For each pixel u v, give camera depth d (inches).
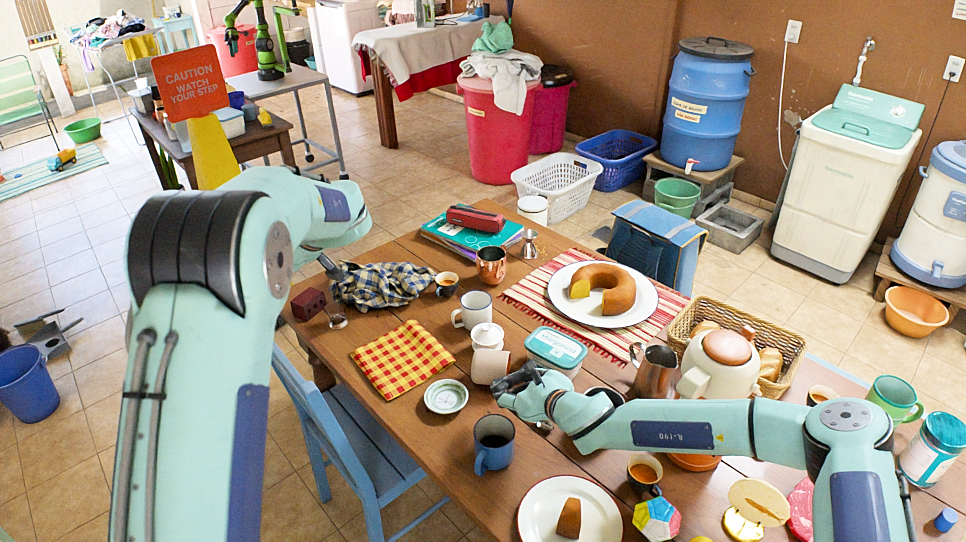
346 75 212.99
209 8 230.54
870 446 20.92
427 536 65.66
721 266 112.61
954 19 86.03
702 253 116.84
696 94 114.17
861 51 101.50
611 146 152.02
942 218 87.72
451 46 158.92
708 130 117.54
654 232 65.20
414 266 59.48
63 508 67.14
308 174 22.99
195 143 79.30
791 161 108.04
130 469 11.64
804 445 23.92
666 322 53.14
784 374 46.98
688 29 128.20
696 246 65.61
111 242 126.37
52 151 181.90
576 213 132.73
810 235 104.65
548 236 67.36
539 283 58.95
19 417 77.96
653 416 29.10
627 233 68.41
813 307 100.54
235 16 115.98
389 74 150.68
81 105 229.42
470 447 41.66
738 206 134.24
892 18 94.49
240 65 233.75
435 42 154.64
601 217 130.82
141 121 109.23
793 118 118.14
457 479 39.33
